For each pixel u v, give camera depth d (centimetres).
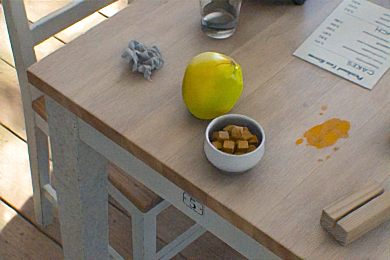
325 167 133.6
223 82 133.7
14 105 248.0
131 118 139.4
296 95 144.5
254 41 153.6
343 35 155.3
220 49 151.8
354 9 160.5
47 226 218.8
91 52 150.1
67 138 153.5
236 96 136.1
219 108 135.3
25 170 231.3
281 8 160.3
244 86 145.5
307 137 137.8
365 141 137.7
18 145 237.4
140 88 144.3
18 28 174.0
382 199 125.4
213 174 131.8
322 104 143.2
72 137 152.0
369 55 151.8
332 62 150.1
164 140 136.3
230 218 128.3
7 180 228.7
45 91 146.0
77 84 144.4
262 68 148.8
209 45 152.4
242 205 127.9
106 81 145.2
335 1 162.4
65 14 182.9
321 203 128.7
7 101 249.0
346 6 161.1
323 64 149.7
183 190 137.7
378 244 123.8
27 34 176.2
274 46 152.9
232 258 214.1
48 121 154.9
